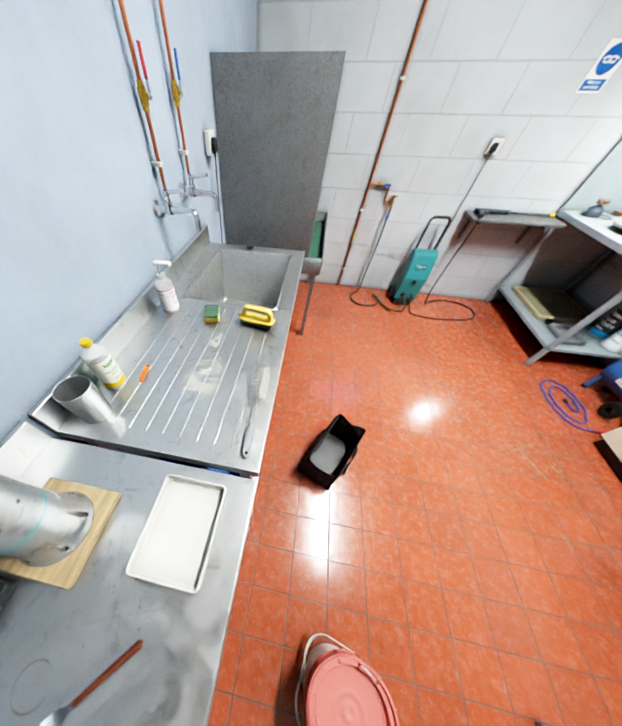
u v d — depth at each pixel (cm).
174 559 48.8
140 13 71.5
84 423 68.6
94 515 52.4
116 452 63.3
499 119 174.3
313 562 124.0
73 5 54.0
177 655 40.9
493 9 143.3
